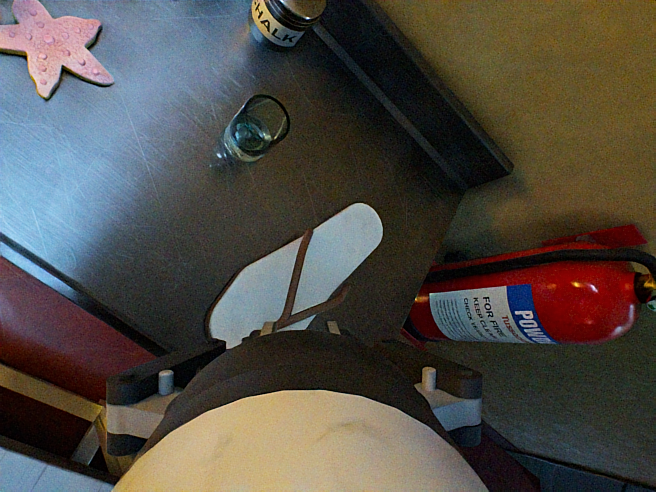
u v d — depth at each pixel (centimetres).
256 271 44.5
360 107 58.0
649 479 130.2
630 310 55.1
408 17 52.4
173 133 44.0
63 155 38.4
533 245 73.6
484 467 173.6
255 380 7.8
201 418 6.8
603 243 64.6
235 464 5.1
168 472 5.4
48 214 37.1
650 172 53.0
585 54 46.1
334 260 49.7
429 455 6.0
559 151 56.9
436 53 54.4
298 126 52.2
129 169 41.2
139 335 99.6
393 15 53.2
